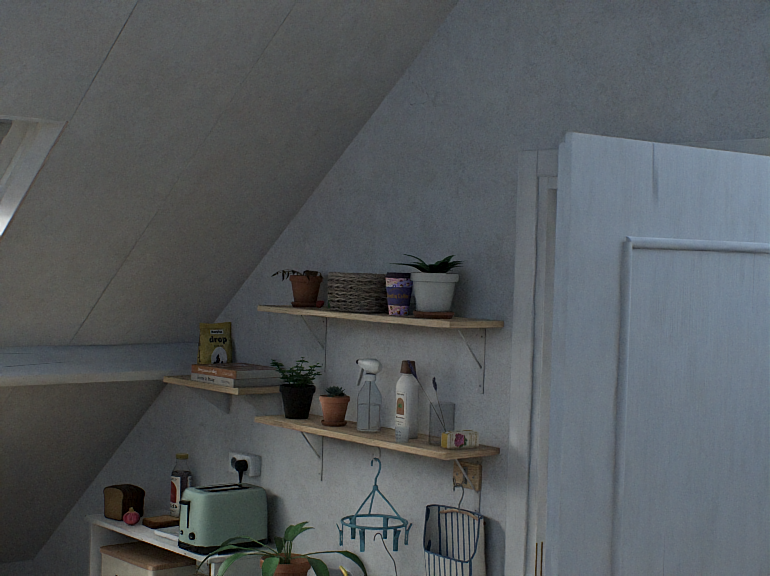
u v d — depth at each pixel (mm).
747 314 2365
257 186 4167
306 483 4333
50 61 3374
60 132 3603
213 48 3571
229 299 4652
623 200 2132
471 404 3767
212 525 4255
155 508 4989
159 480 5005
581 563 2100
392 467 4017
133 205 3997
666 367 2221
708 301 2289
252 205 4240
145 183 3933
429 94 3905
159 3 3357
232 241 4363
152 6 3356
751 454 2390
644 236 2170
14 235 3891
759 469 2408
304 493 4340
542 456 3583
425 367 3911
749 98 3090
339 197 4215
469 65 3781
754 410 2390
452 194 3830
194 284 4485
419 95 3937
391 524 4019
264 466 4506
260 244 4443
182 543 4311
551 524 2094
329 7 3619
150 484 5053
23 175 3759
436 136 3881
